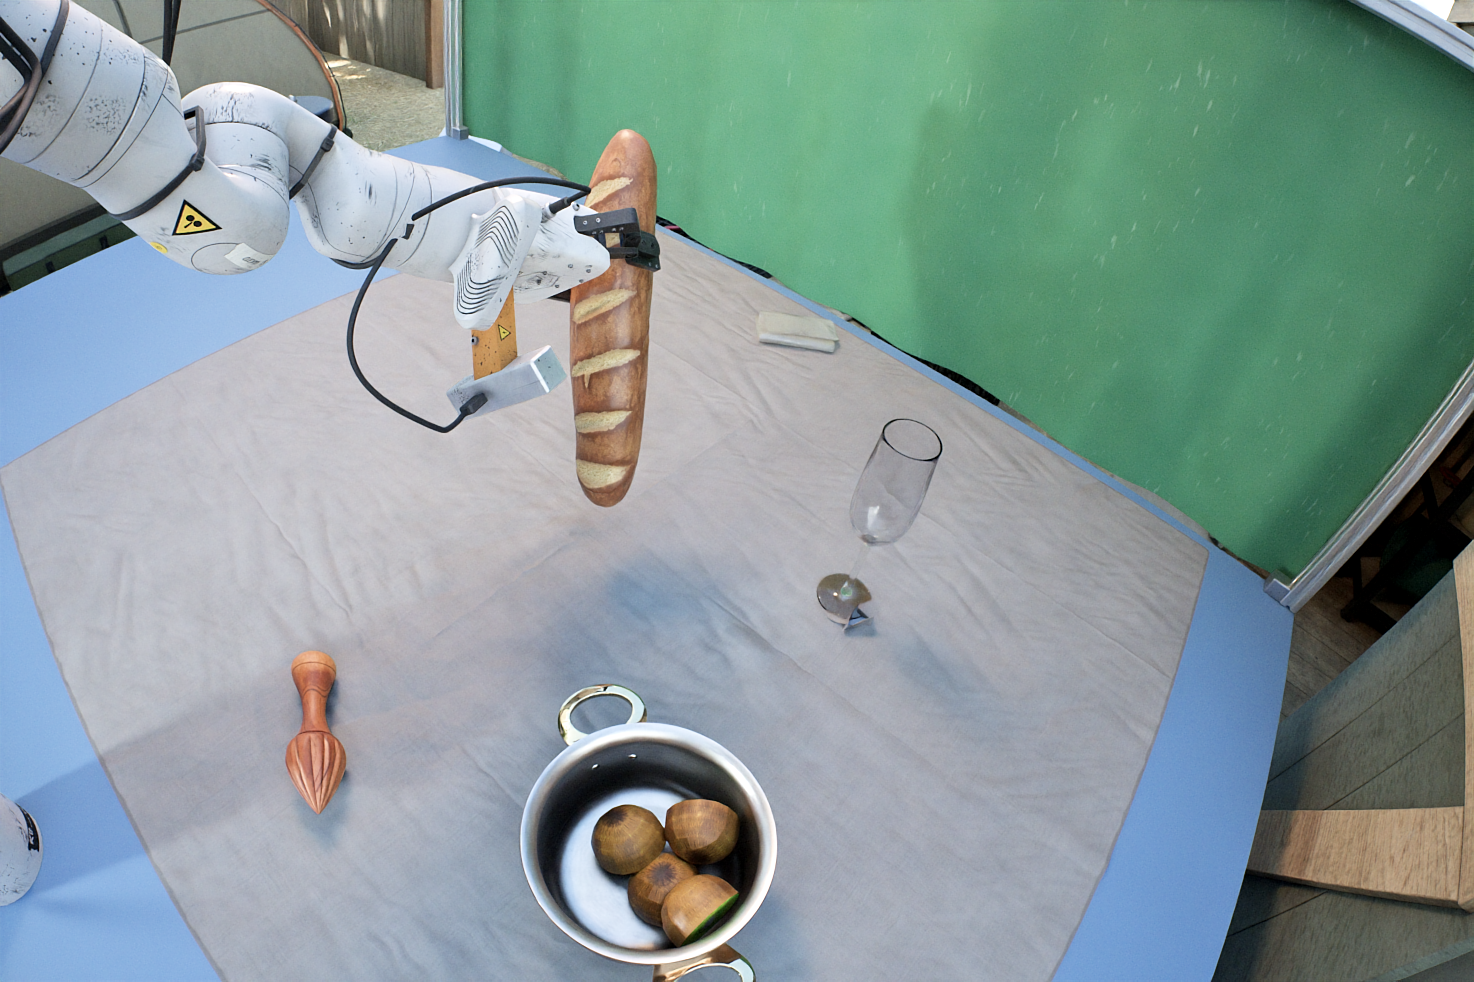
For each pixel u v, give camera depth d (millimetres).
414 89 4201
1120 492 930
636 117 1209
